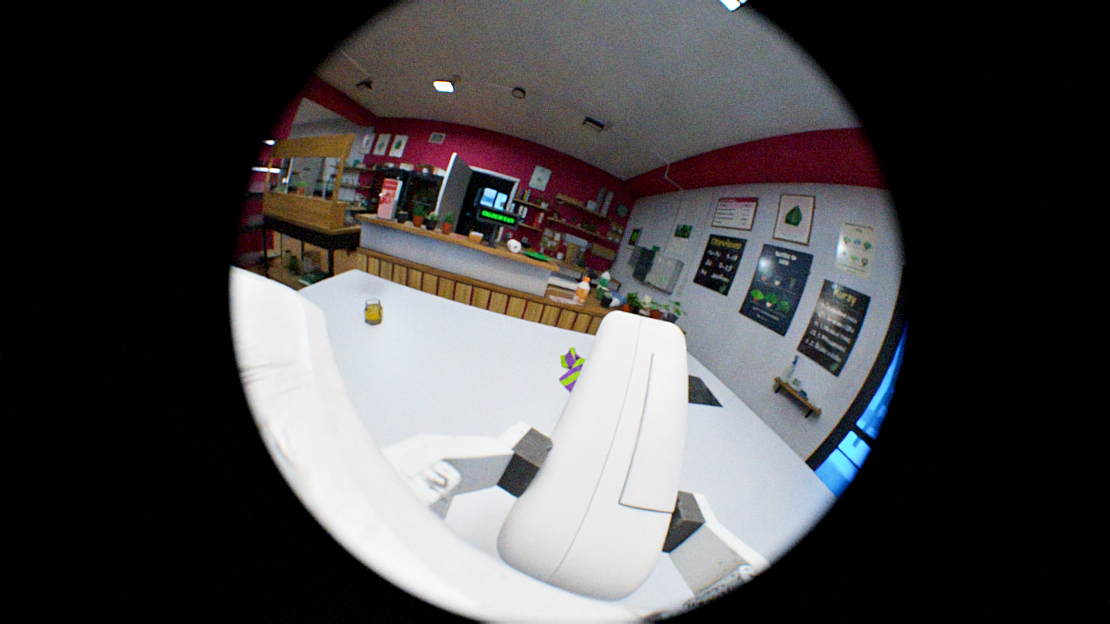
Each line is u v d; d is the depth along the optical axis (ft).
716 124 3.422
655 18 1.149
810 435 1.413
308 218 1.983
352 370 0.752
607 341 0.267
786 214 3.078
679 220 7.686
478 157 8.961
